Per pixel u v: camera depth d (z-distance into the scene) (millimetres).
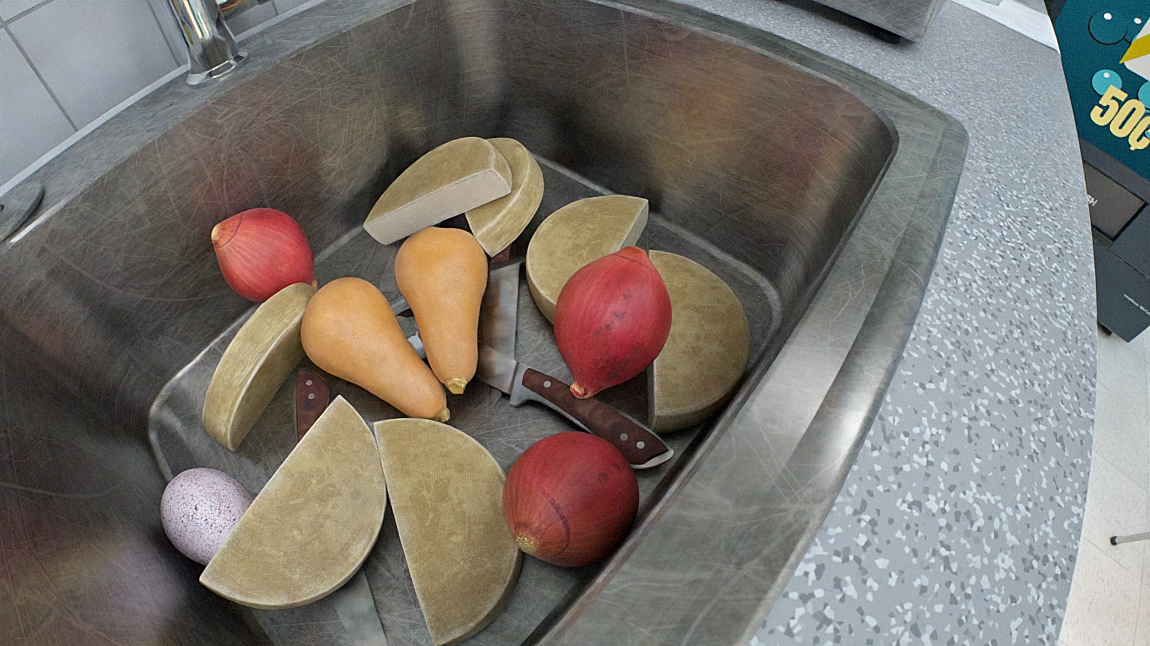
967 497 121
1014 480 123
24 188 214
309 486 247
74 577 139
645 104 363
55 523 149
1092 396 138
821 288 163
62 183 224
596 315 274
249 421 303
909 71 286
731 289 386
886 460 130
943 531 116
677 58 319
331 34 311
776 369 145
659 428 304
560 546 220
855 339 151
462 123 460
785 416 136
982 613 101
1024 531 113
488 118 470
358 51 335
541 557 225
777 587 109
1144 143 853
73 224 223
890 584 109
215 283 335
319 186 374
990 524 115
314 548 232
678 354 317
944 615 102
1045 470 123
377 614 248
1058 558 107
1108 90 856
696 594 109
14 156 229
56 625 113
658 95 350
